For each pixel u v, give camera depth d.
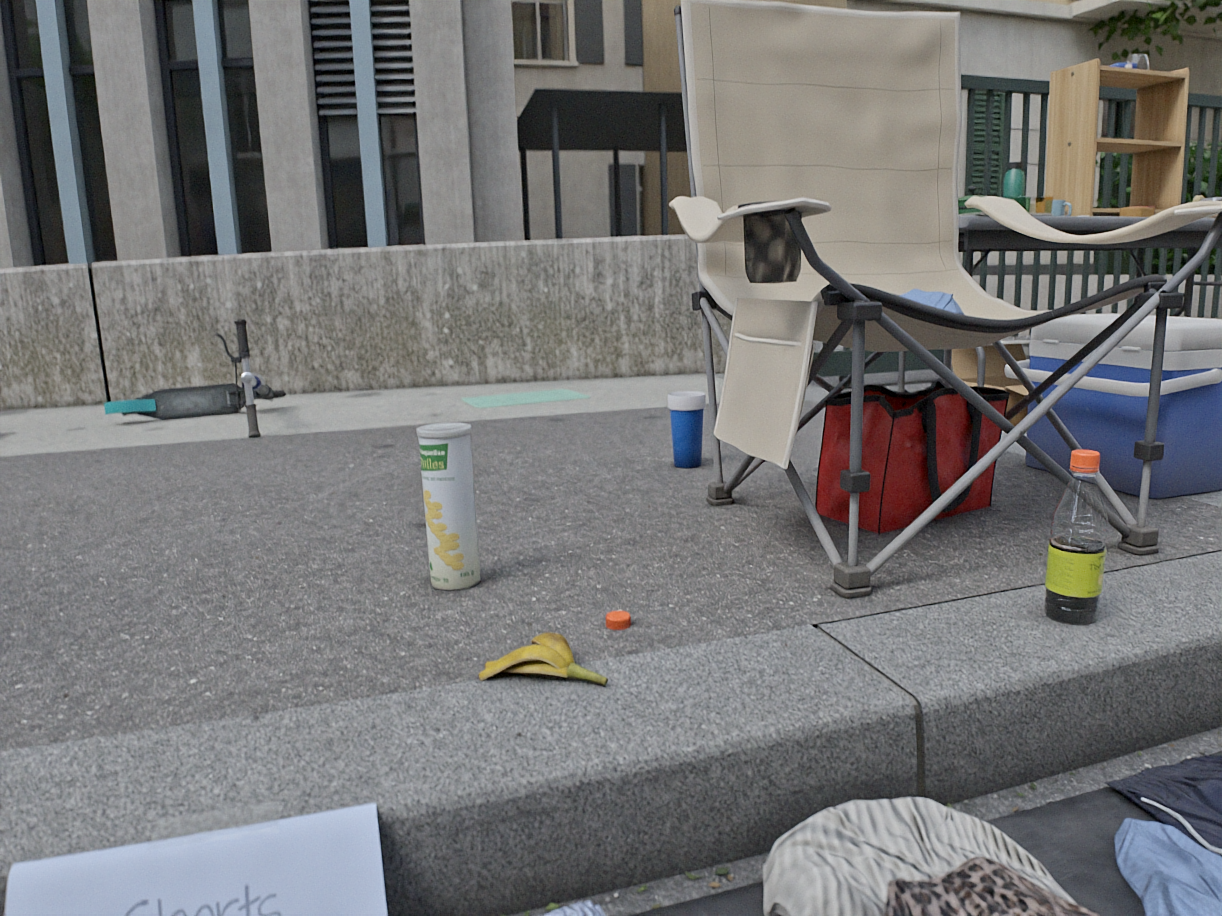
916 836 0.753
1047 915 0.620
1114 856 0.794
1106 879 0.764
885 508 1.445
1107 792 0.898
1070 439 1.445
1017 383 3.226
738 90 1.573
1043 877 0.701
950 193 1.710
